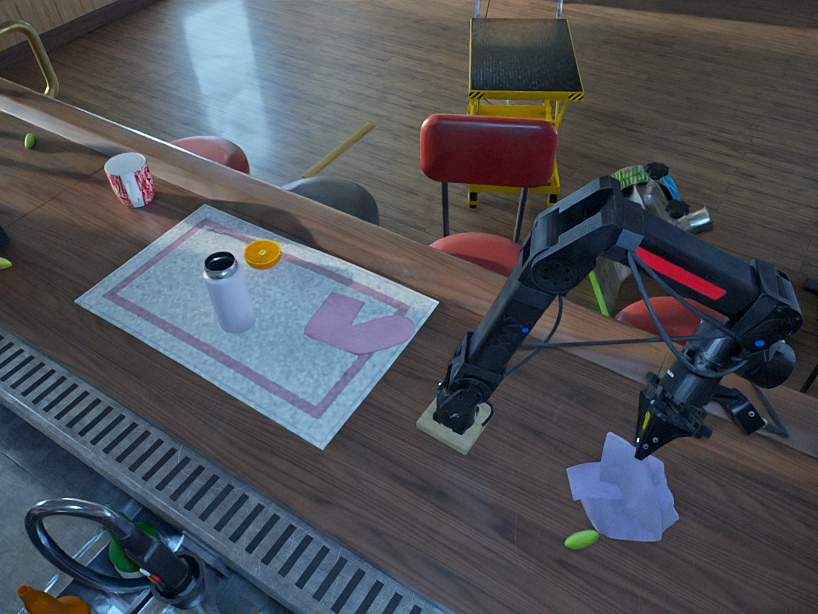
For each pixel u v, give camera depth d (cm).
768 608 82.1
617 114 369.4
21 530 123.9
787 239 291.6
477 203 306.3
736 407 80.2
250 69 418.8
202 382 109.2
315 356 112.0
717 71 401.6
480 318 117.7
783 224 298.9
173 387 108.6
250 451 99.7
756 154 338.4
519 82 267.4
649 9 468.3
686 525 89.9
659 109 372.0
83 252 133.2
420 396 106.1
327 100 388.5
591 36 440.0
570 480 94.5
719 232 296.1
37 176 152.6
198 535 91.0
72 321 119.7
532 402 104.7
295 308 120.0
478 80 269.3
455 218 307.8
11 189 149.2
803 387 228.2
